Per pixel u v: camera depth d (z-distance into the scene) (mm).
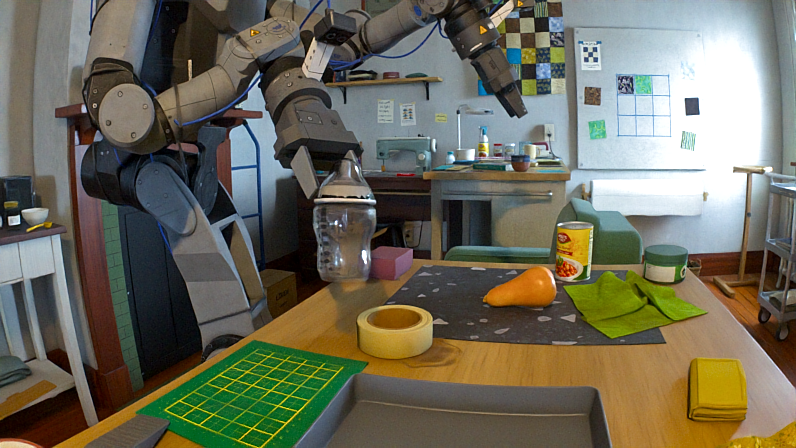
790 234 2190
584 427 373
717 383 358
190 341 2032
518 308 728
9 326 1321
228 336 768
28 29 1437
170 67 701
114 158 758
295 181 3661
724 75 2727
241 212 2984
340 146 609
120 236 1671
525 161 1973
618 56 2995
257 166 2758
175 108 586
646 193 2794
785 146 2510
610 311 641
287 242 3536
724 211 2783
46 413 1284
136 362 1663
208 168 809
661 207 2755
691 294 683
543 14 3156
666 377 436
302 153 566
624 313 636
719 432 303
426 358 572
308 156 565
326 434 384
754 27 2588
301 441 340
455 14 820
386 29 917
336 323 698
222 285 774
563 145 3207
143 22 556
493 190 2013
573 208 1362
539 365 526
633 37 2943
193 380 484
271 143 3331
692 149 2835
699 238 2866
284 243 3494
